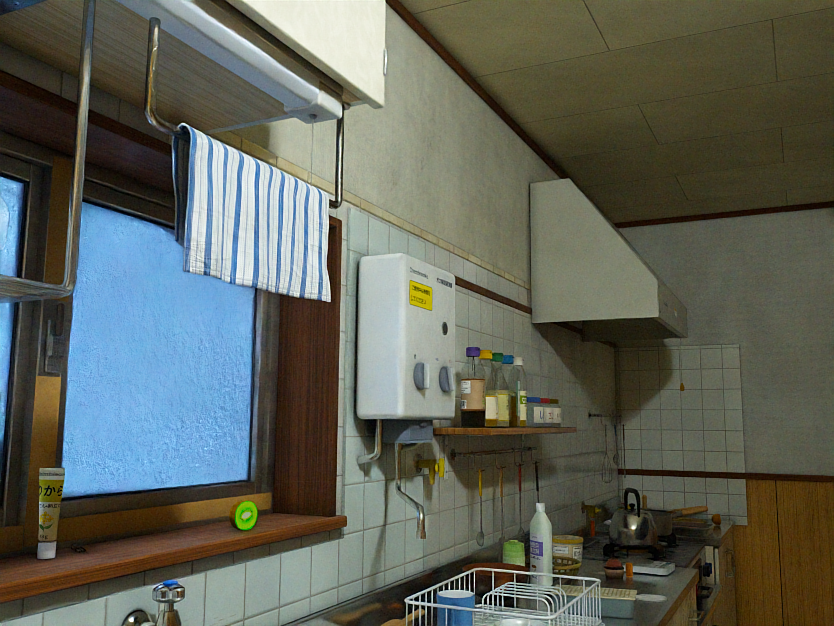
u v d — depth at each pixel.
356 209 1.899
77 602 1.121
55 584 1.056
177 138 0.921
